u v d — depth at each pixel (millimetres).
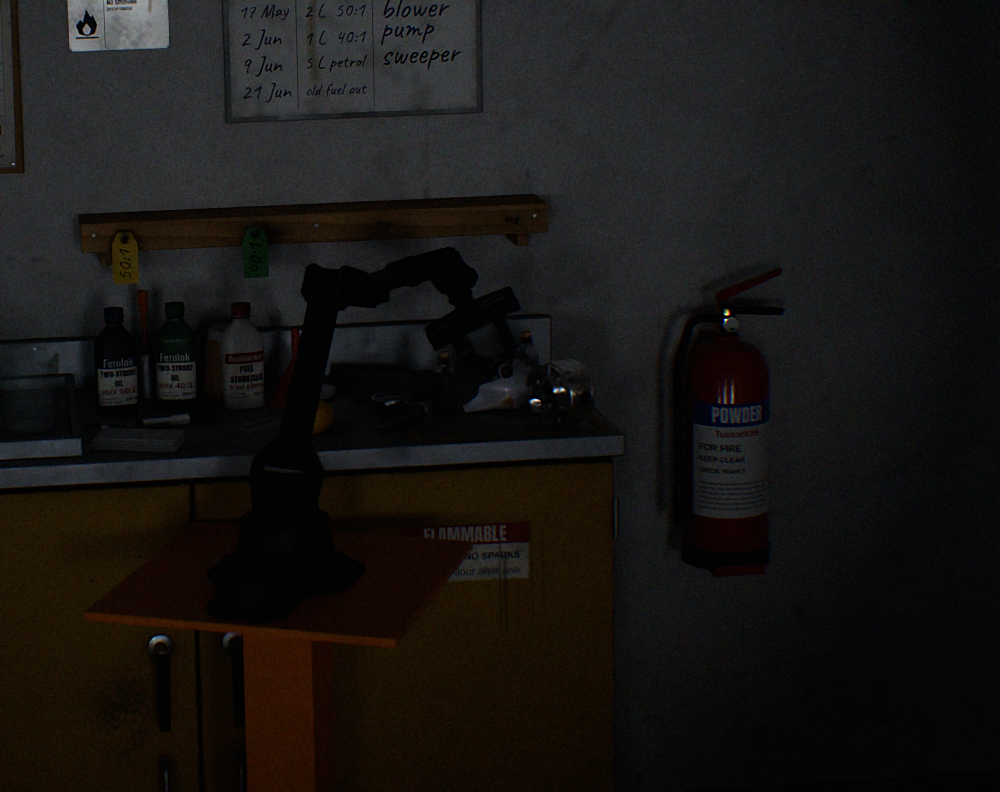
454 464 3471
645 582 4078
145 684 3505
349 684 3534
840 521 4092
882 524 4100
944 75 3980
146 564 3254
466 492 3502
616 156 3951
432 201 3899
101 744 3514
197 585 3154
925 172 4005
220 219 3798
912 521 4104
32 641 3479
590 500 3522
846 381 4052
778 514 4080
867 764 4170
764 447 3900
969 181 4014
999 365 4073
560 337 3993
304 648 3142
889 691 4152
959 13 3965
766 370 3890
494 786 3581
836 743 4159
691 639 4102
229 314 3935
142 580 3183
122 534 3465
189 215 3830
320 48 3866
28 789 3515
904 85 3977
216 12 3852
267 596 3000
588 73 3924
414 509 3499
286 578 3054
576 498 3519
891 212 4011
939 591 4130
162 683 3437
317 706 3173
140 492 3457
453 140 3922
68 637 3483
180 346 3711
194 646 3503
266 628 2975
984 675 4163
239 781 3491
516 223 3774
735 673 4120
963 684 4162
